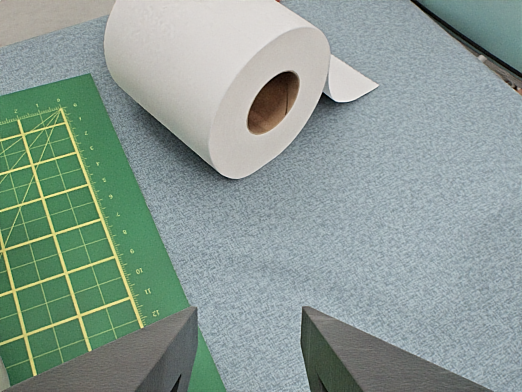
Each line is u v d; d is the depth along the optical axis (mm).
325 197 358
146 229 337
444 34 451
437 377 96
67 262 323
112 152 369
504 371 299
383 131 391
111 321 304
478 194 364
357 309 316
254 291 320
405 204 357
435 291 324
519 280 330
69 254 326
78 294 312
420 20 459
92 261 324
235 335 305
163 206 350
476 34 456
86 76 407
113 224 338
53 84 401
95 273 320
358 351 110
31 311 306
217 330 306
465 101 410
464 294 324
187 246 335
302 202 355
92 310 307
